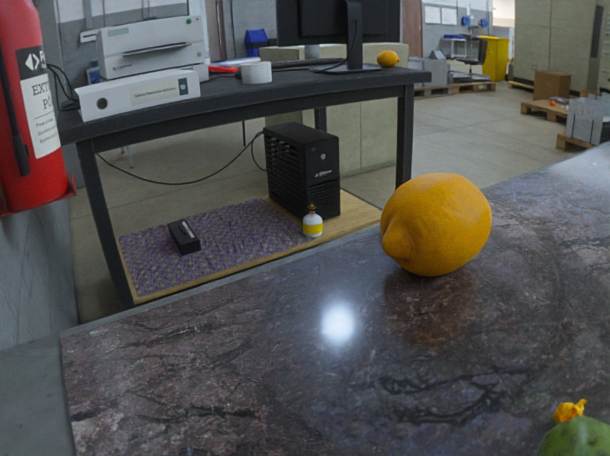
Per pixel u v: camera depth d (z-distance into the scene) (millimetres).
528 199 413
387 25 1542
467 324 249
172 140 4162
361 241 353
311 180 1740
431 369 218
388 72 1478
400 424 187
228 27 8961
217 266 1568
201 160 3452
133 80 1113
